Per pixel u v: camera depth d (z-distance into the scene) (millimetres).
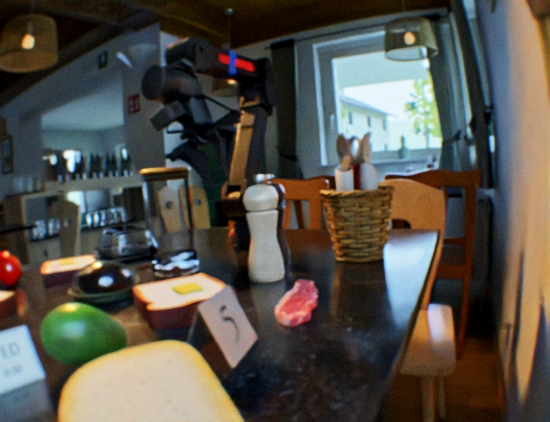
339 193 604
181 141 3571
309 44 3648
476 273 2167
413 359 819
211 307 318
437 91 3060
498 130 1592
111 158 3150
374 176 624
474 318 1984
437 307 1118
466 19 1709
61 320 279
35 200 5153
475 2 1705
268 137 4007
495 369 1410
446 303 2283
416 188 1142
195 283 486
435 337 915
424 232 847
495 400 1192
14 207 2357
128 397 225
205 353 331
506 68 1130
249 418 229
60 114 7245
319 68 3767
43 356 314
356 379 268
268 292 505
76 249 2295
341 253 641
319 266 625
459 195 1827
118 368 254
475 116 1804
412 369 797
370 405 232
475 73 1741
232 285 550
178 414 215
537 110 758
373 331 352
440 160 3143
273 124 3959
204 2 3292
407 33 2602
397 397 1353
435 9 3019
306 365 298
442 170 1484
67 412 200
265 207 547
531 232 923
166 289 465
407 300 426
